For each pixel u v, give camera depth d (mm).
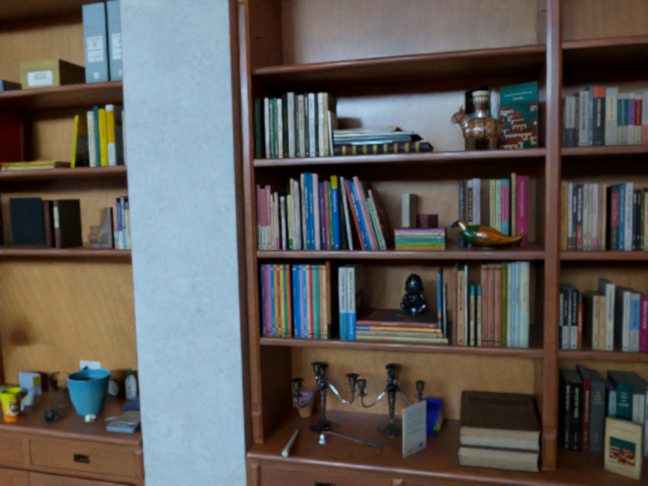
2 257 2866
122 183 2645
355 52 2310
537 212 2129
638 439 1800
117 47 2262
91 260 2729
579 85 2106
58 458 2343
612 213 1798
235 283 2058
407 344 1981
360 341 2030
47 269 2800
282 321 2114
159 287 2140
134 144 2112
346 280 2039
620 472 1848
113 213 2267
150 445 2217
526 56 1850
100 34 2281
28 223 2666
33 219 2674
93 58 2300
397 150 1947
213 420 2134
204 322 2105
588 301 1921
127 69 2090
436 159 1895
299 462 2033
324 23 2331
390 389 2212
